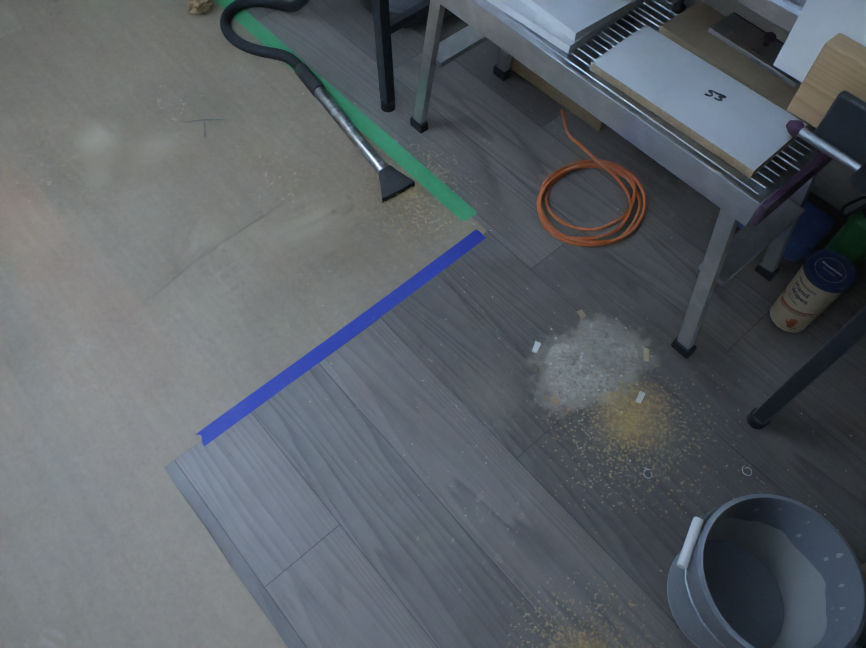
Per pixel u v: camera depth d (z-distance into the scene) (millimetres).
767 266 1635
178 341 1574
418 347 1567
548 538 1356
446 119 1925
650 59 1284
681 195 1789
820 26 790
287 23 2129
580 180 1814
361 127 1907
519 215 1756
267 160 1848
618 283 1653
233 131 1901
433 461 1433
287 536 1357
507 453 1442
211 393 1509
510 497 1396
